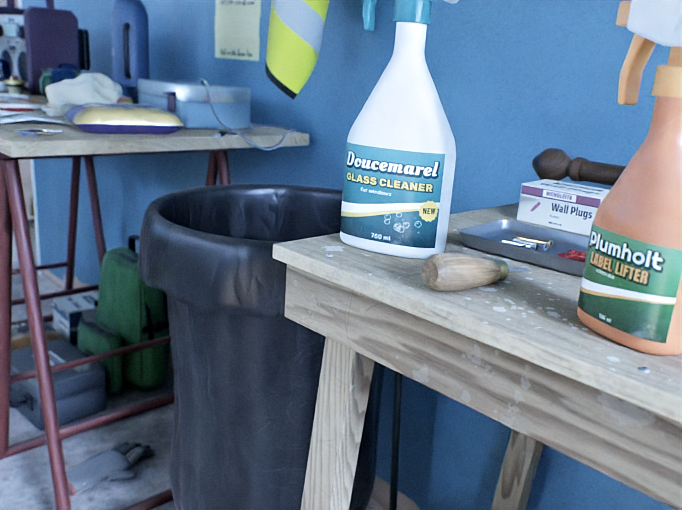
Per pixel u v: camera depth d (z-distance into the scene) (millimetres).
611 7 959
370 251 640
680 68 411
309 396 975
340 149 1403
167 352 1933
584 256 647
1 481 1514
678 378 410
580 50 1000
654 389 396
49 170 2588
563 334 467
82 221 2436
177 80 1825
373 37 1291
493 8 1094
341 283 581
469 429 1264
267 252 863
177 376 1060
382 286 545
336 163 1418
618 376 410
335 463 687
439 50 1183
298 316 648
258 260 864
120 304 1872
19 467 1567
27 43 1863
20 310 2466
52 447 1298
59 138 1099
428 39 1197
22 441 1623
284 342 937
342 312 601
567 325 484
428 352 533
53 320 2381
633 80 460
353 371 648
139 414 1821
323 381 682
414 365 546
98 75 1463
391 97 600
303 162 1496
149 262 956
